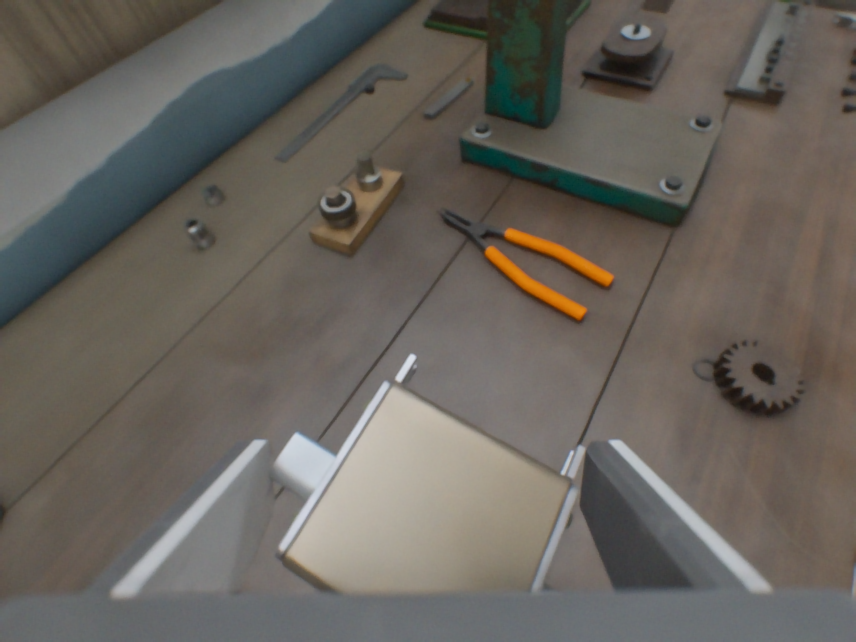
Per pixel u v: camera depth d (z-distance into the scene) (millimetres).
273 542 299
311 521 93
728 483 297
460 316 388
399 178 473
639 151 444
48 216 428
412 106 572
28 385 383
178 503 82
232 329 399
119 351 395
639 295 385
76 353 398
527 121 477
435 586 88
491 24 419
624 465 99
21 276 429
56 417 364
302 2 572
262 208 486
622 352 357
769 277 385
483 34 644
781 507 287
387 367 366
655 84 557
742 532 281
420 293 405
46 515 321
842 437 308
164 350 392
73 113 413
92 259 462
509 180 480
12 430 361
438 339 377
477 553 91
